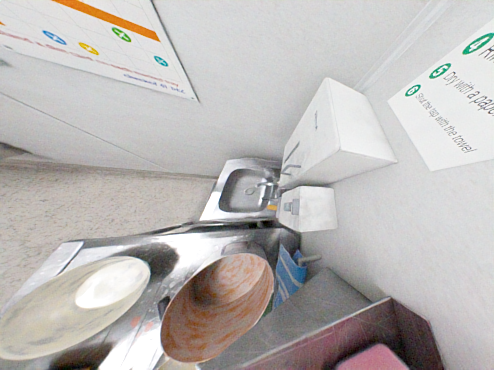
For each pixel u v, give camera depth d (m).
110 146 0.635
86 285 0.341
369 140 0.189
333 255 0.278
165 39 0.227
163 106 0.384
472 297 0.109
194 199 1.192
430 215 0.146
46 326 0.280
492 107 0.122
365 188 0.242
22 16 0.200
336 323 0.124
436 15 0.194
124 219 0.957
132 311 0.352
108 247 0.388
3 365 0.264
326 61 0.266
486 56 0.134
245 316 0.356
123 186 1.042
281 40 0.232
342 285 0.218
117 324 0.334
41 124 0.467
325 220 0.275
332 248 0.287
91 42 0.231
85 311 0.320
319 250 0.331
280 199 0.459
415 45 0.217
